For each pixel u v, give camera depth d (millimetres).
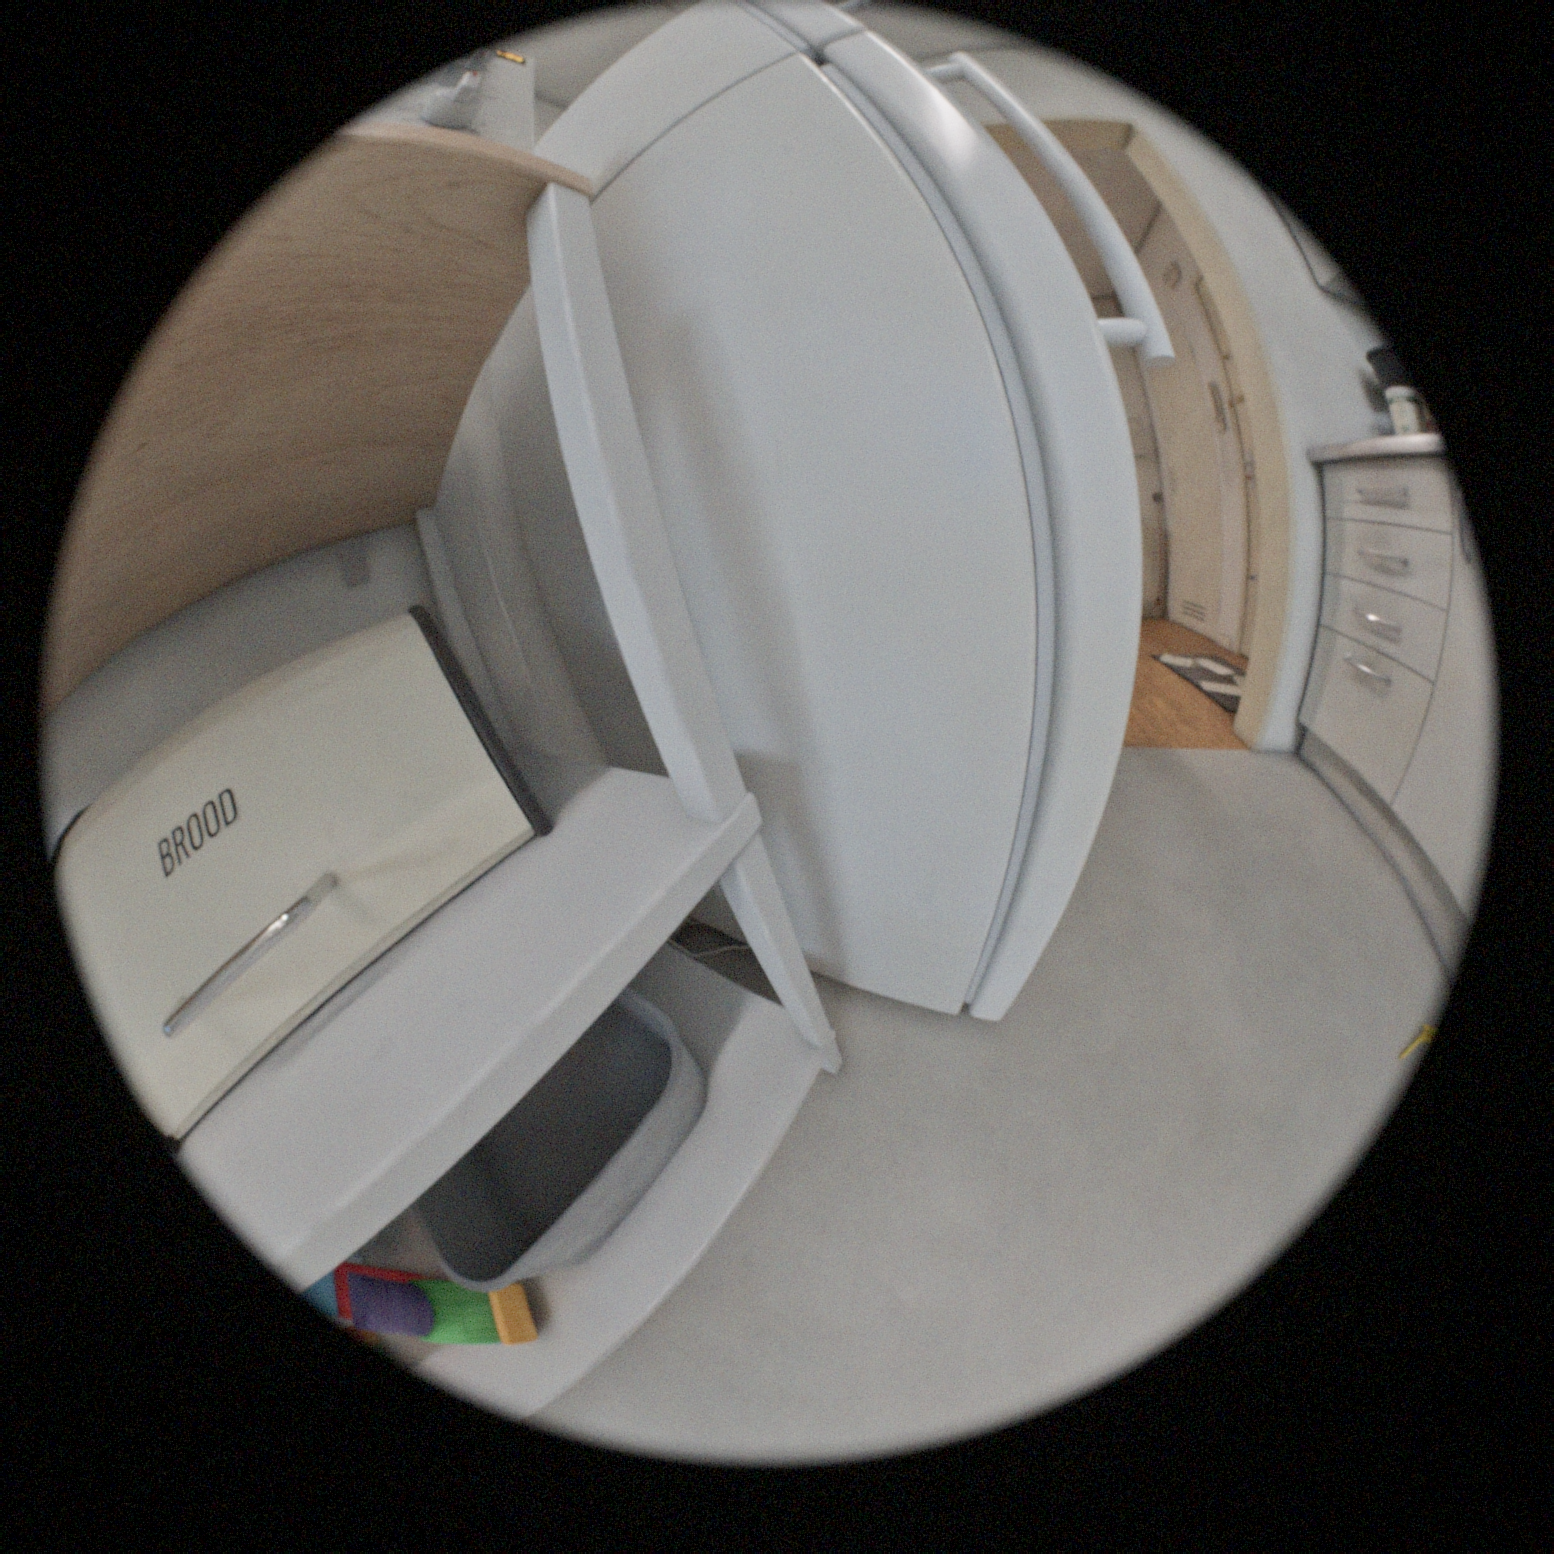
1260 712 429
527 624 422
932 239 66
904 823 259
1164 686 928
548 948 99
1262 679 414
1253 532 579
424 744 130
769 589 228
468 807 141
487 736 154
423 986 80
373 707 116
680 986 399
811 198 67
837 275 100
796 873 370
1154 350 55
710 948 612
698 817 160
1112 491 99
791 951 215
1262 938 175
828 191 61
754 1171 179
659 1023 268
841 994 470
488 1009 75
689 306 140
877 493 163
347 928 79
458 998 77
